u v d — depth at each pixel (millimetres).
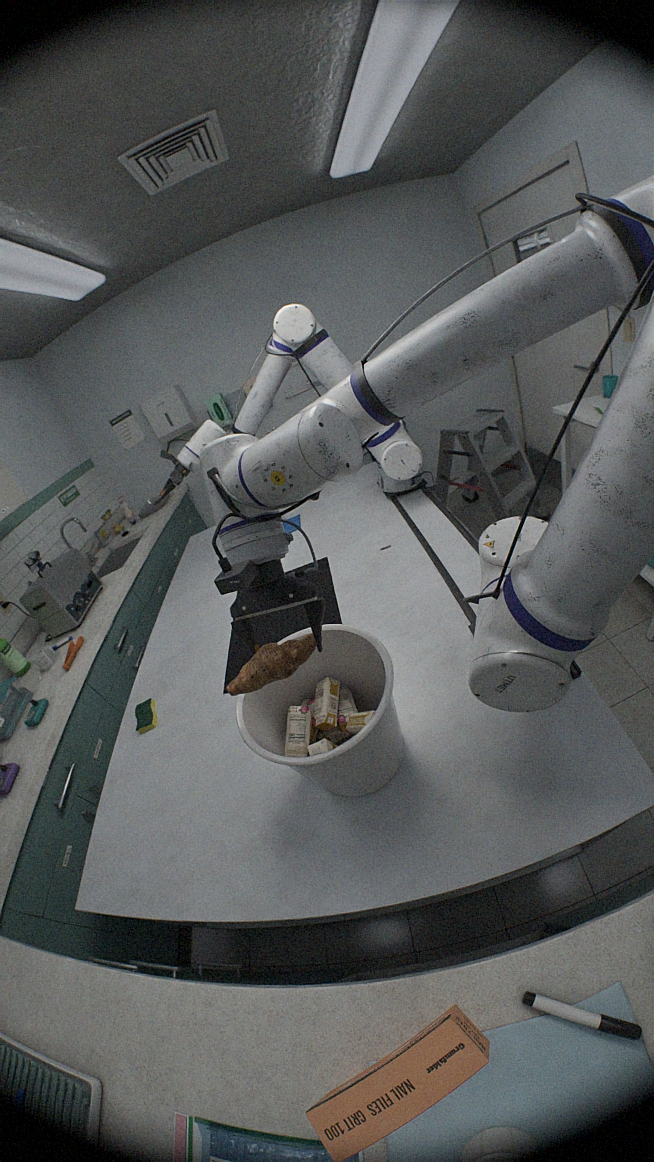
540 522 598
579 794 473
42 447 1902
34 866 630
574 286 262
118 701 1273
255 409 1294
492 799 537
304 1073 202
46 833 720
